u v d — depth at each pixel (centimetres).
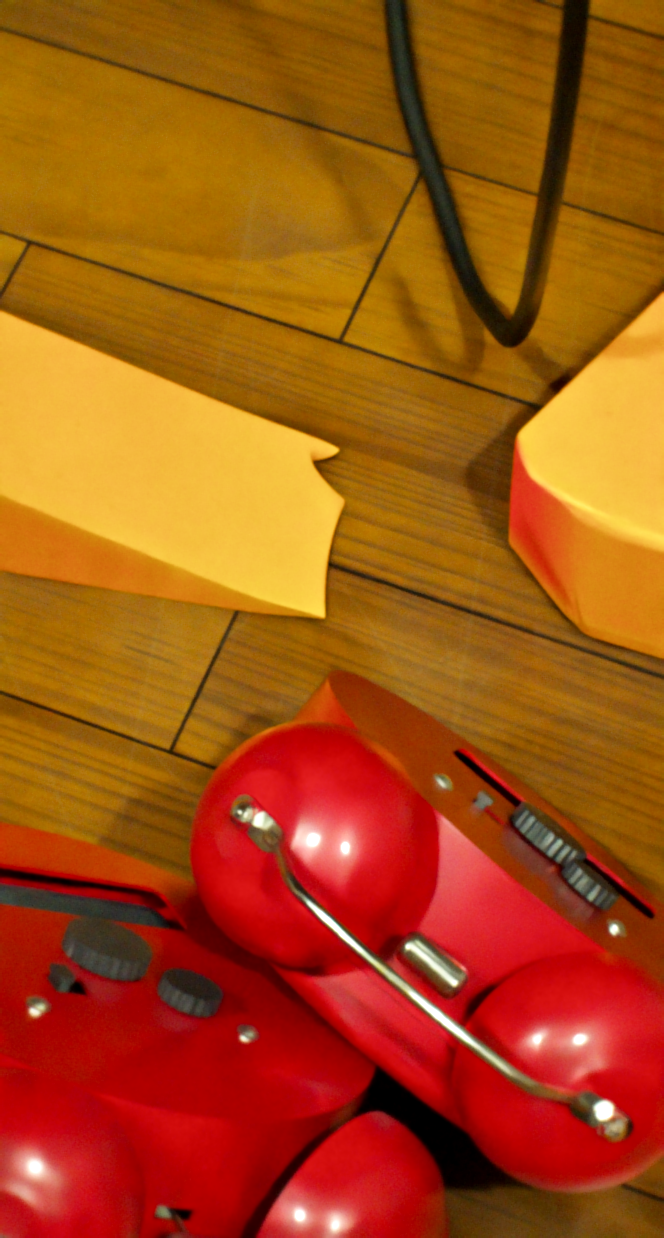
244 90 84.3
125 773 74.5
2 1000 58.1
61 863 64.9
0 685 75.7
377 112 83.9
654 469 72.8
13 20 85.6
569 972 59.1
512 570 77.1
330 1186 57.0
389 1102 70.4
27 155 83.4
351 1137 57.8
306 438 78.3
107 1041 58.1
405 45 84.4
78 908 64.9
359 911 59.4
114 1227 54.5
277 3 85.8
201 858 60.5
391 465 78.6
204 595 76.2
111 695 75.5
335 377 79.8
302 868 59.1
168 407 77.1
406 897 61.0
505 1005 59.1
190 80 84.5
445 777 63.9
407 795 60.1
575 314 80.7
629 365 74.2
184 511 76.0
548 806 70.9
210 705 75.3
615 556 72.8
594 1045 58.4
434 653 76.0
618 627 75.0
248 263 81.6
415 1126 70.1
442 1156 69.8
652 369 74.1
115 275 81.5
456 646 76.0
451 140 83.4
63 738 75.0
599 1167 59.3
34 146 83.5
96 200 82.6
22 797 74.2
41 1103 54.5
